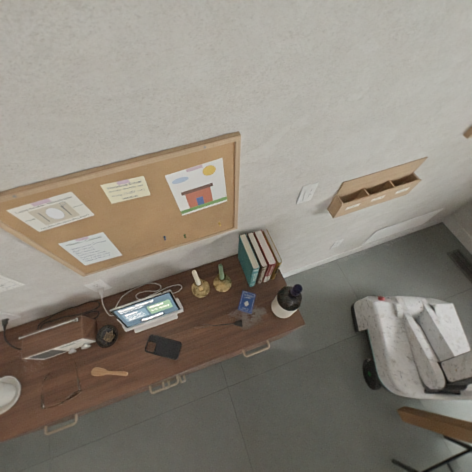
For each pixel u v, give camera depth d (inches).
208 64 18.15
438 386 50.44
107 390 39.84
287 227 48.41
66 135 19.05
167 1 14.46
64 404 39.04
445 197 67.09
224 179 28.90
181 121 21.32
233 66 18.87
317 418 63.64
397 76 25.17
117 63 16.21
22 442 62.37
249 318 44.73
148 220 30.76
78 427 63.63
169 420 63.99
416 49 23.16
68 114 17.84
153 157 22.72
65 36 14.26
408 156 40.36
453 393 58.57
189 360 41.68
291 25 17.80
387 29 20.51
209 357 41.84
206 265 49.72
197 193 29.42
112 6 13.87
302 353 70.83
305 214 46.08
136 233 32.26
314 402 65.27
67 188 22.63
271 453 60.52
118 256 35.59
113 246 32.94
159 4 14.46
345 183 40.30
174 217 32.06
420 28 21.46
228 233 42.15
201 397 66.24
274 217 42.84
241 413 64.43
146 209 28.85
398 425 62.67
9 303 37.57
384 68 23.78
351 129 29.80
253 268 38.86
